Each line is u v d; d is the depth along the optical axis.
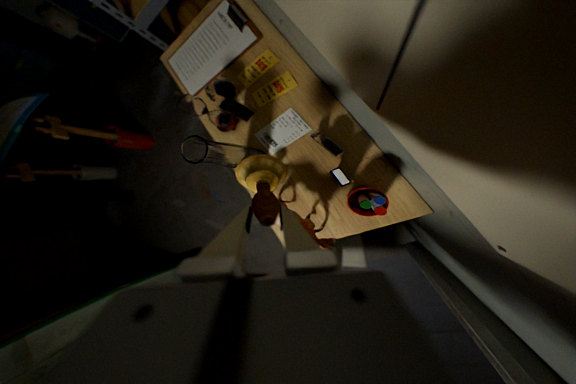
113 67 2.209
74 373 0.053
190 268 0.087
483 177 0.115
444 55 0.080
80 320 1.164
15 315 2.233
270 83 0.444
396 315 0.068
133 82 2.119
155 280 1.586
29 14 1.820
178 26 0.875
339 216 0.409
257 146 0.476
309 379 0.052
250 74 0.464
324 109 0.403
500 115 0.077
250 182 0.211
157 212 2.139
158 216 2.138
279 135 0.446
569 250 0.095
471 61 0.072
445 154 0.135
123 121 2.257
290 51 0.422
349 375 0.053
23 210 2.470
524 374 0.394
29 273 2.255
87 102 2.553
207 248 0.104
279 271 1.555
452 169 0.142
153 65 1.963
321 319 0.066
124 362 0.055
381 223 0.376
